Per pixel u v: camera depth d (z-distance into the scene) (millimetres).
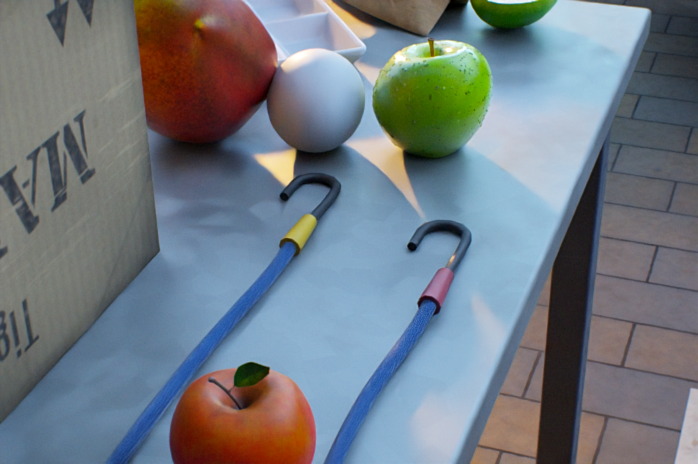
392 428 581
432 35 984
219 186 782
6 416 591
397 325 651
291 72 791
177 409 520
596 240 1103
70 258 623
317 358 628
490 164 800
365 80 914
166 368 623
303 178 778
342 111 785
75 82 599
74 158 610
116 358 631
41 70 570
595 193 1066
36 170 580
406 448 569
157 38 744
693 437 1771
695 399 1843
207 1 755
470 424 584
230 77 772
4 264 568
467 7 1034
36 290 598
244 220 745
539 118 855
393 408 593
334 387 608
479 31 989
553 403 1191
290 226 738
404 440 573
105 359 630
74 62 595
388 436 576
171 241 727
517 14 957
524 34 982
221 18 759
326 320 656
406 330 634
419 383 609
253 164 806
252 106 798
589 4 1035
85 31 600
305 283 686
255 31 783
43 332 610
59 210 605
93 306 653
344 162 806
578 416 1208
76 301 635
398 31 993
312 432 521
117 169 653
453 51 783
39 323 605
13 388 593
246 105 791
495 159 805
